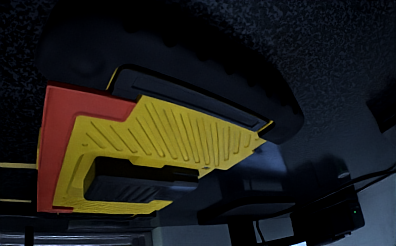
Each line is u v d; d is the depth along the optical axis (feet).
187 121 0.345
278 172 0.875
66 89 0.236
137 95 0.269
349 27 0.237
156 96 0.270
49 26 0.167
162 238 1.629
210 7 0.243
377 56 0.278
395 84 0.343
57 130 0.310
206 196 1.061
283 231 2.208
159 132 0.363
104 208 0.718
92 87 0.240
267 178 0.929
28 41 0.253
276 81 0.320
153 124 0.338
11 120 0.401
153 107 0.305
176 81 0.256
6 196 0.770
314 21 0.244
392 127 0.437
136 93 0.265
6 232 1.334
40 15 0.221
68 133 0.317
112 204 0.689
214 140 0.407
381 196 1.441
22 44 0.255
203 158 0.466
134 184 0.478
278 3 0.227
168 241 1.638
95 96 0.260
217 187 0.956
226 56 0.254
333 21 0.235
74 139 0.346
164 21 0.224
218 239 1.821
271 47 0.306
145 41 0.192
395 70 0.299
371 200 1.543
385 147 0.734
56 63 0.198
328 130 0.572
